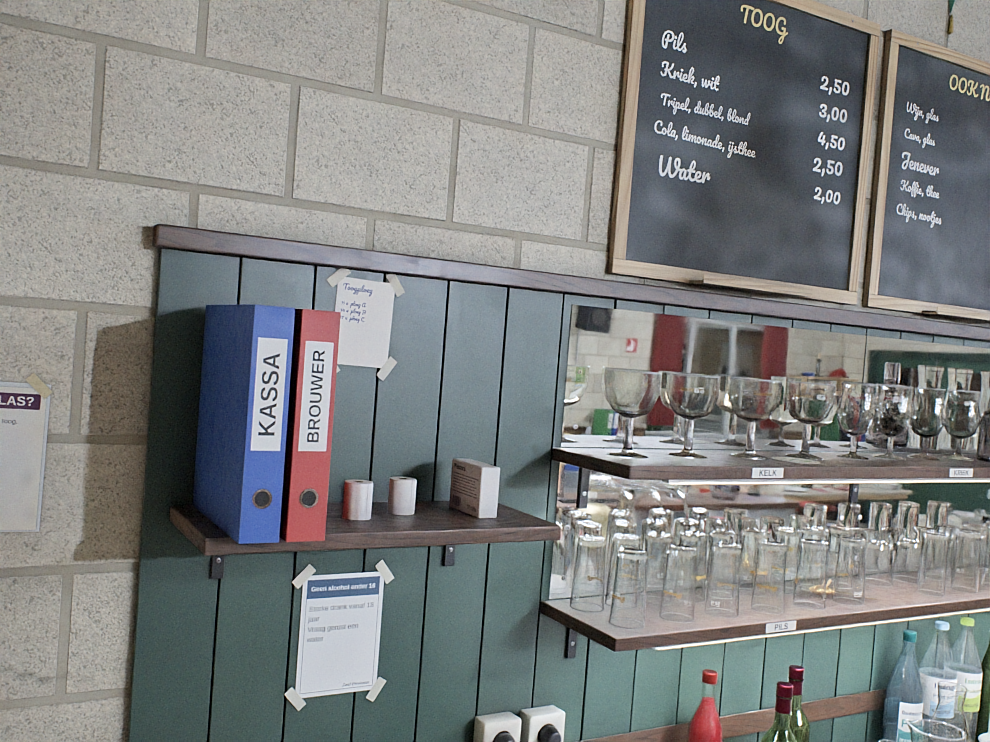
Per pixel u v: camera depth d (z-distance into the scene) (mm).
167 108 1467
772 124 2084
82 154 1411
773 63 2074
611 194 1893
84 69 1406
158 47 1458
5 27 1352
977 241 2467
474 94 1729
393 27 1644
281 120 1557
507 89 1761
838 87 2179
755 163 2066
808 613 1903
